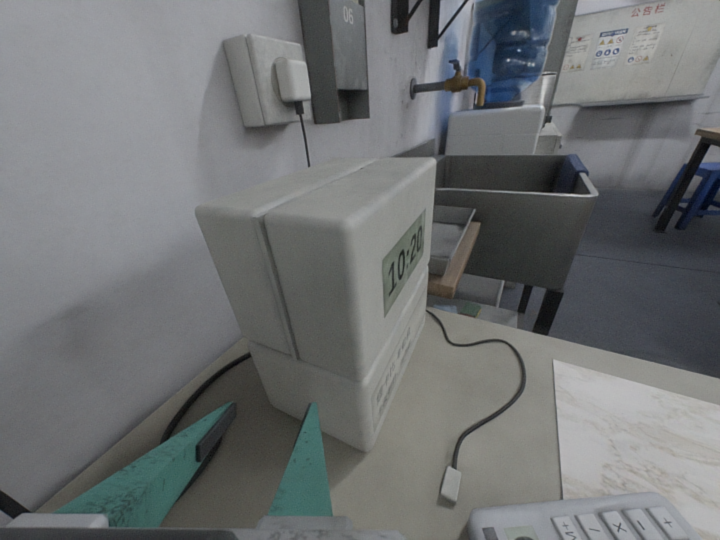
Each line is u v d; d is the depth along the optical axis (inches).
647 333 50.85
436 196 25.87
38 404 8.85
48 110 7.87
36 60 7.51
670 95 103.84
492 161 38.75
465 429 10.07
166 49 10.06
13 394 8.32
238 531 2.07
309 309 6.82
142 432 10.91
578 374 11.59
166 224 11.18
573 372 11.69
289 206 6.29
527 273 25.28
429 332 14.47
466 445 9.60
